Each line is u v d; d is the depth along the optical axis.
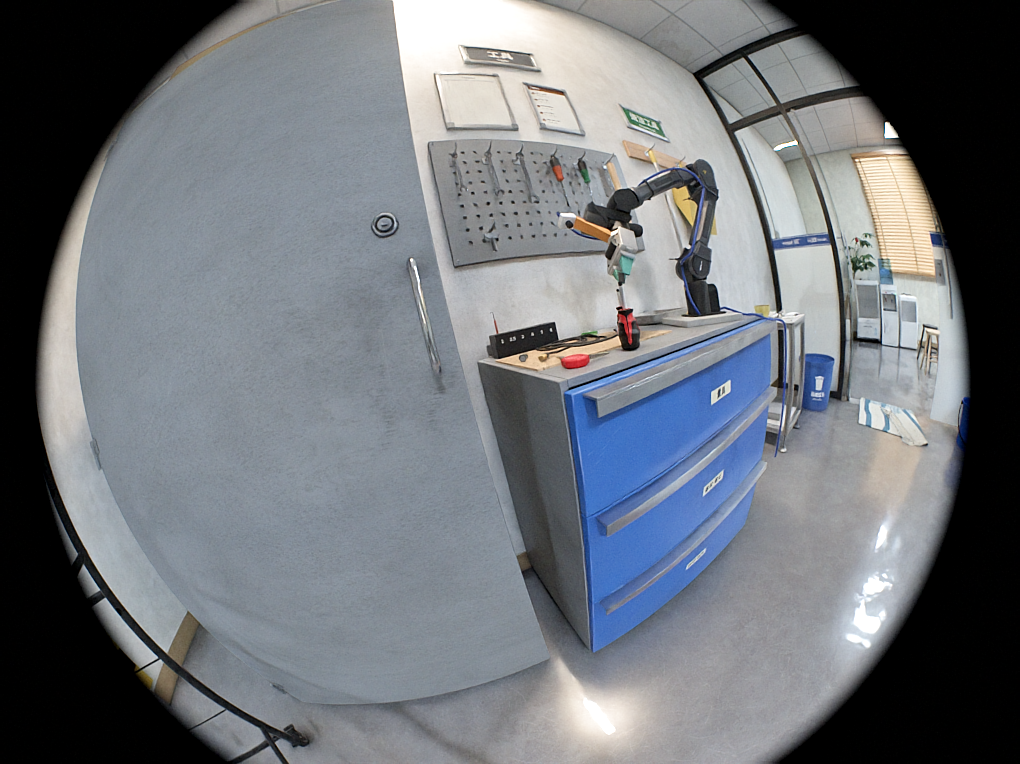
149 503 0.158
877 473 0.384
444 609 0.357
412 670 0.361
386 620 0.326
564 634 0.599
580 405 0.315
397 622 0.333
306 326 0.248
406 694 0.370
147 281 0.136
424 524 0.325
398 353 0.288
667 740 0.161
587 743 0.232
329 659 0.296
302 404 0.258
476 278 0.704
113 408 0.118
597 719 0.297
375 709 0.351
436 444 0.316
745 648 0.300
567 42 0.615
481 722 0.339
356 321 0.267
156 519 0.163
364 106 0.210
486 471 0.343
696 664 0.343
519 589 0.399
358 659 0.317
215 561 0.215
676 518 0.442
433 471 0.320
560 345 0.574
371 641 0.322
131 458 0.141
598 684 0.403
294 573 0.269
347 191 0.235
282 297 0.233
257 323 0.226
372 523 0.302
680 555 0.443
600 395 0.292
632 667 0.421
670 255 0.932
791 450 0.927
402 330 0.285
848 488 0.485
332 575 0.289
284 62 0.121
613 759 0.162
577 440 0.323
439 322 0.297
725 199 1.073
